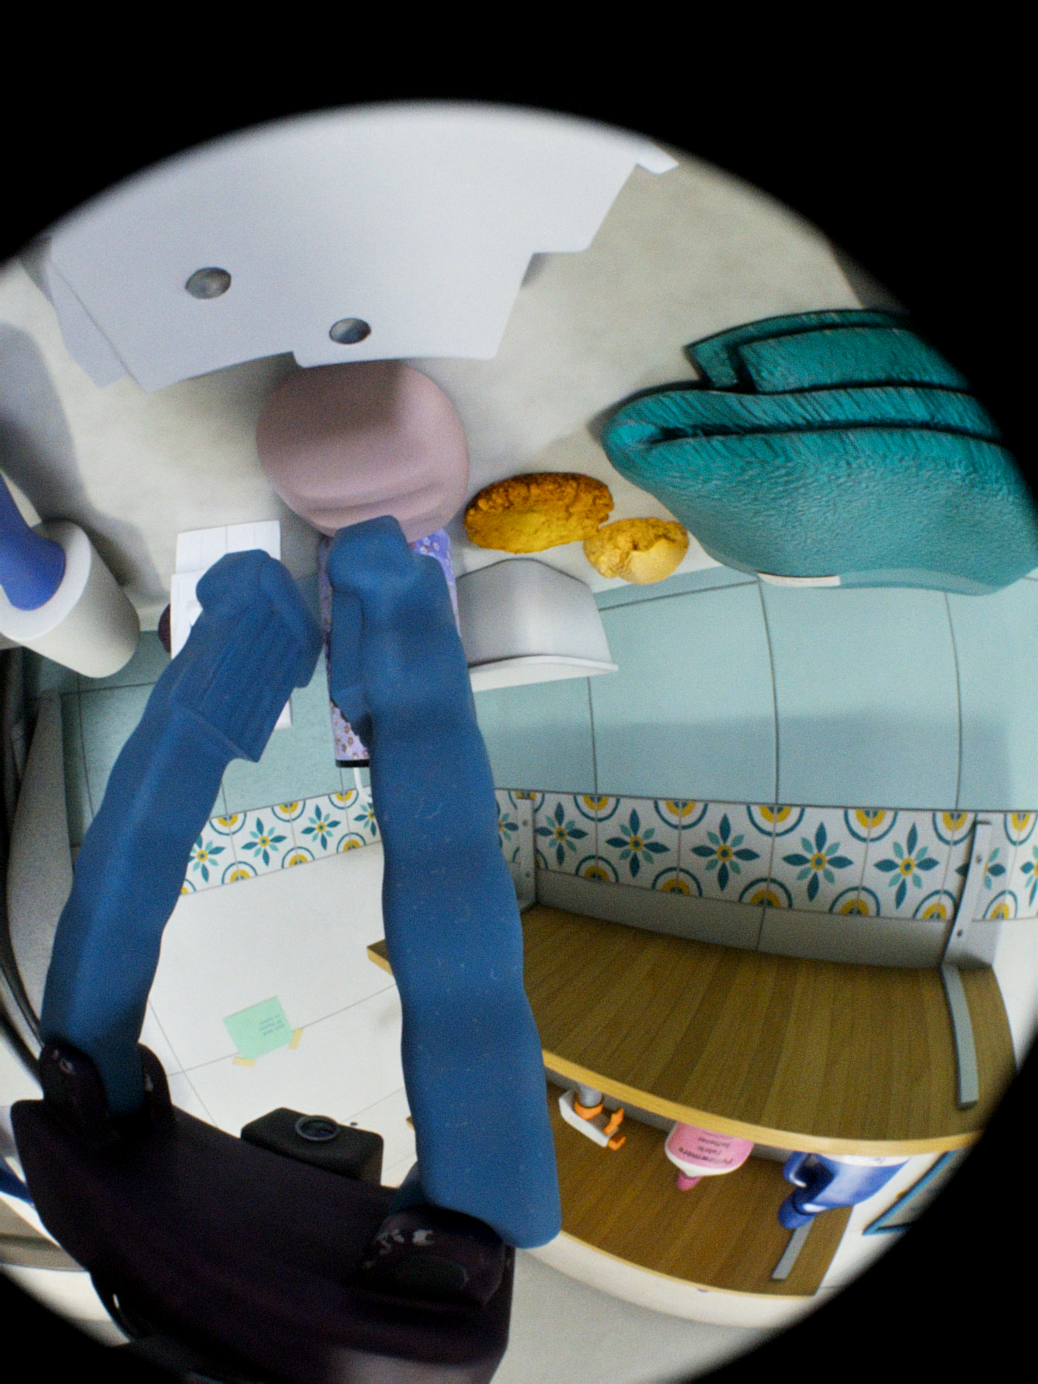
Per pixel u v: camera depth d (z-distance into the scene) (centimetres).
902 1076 7.4
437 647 6.3
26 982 23.7
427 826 5.2
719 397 6.0
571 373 8.1
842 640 21.2
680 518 13.4
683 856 36.1
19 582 8.0
